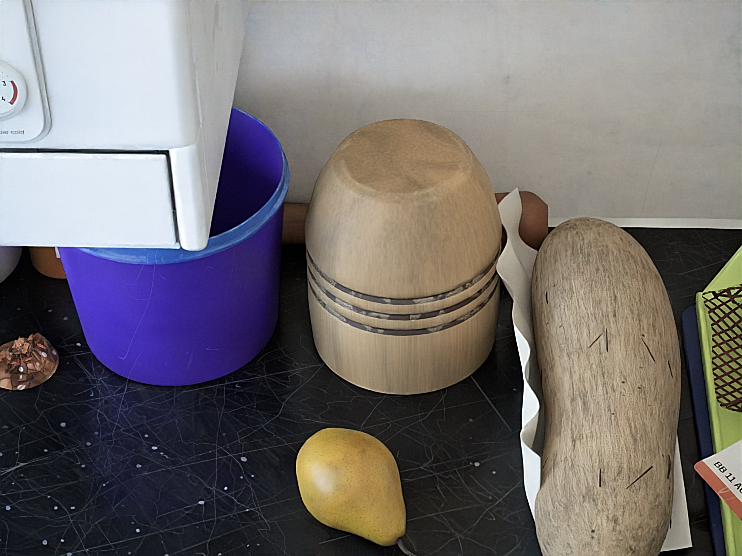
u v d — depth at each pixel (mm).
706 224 1379
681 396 1245
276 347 1289
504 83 1305
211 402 1250
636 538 1070
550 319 1197
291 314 1315
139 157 985
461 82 1307
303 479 1137
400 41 1285
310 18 1276
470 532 1158
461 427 1227
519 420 1231
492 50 1287
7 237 1027
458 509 1173
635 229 1379
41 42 937
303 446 1150
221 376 1265
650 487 1087
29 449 1220
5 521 1172
